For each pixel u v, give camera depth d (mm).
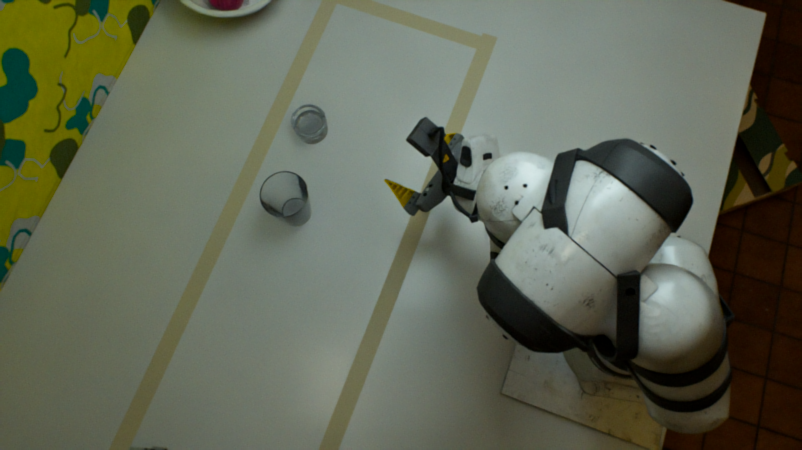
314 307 1128
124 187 1195
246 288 1139
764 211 2044
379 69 1260
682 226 1163
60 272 1150
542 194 559
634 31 1279
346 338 1112
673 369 550
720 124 1220
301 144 1216
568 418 1059
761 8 2256
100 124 1232
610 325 527
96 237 1168
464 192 871
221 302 1132
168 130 1227
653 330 509
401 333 1113
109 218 1178
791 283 1977
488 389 1085
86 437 1069
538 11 1294
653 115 1226
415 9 1298
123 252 1160
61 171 1193
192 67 1266
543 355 1088
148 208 1183
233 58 1271
